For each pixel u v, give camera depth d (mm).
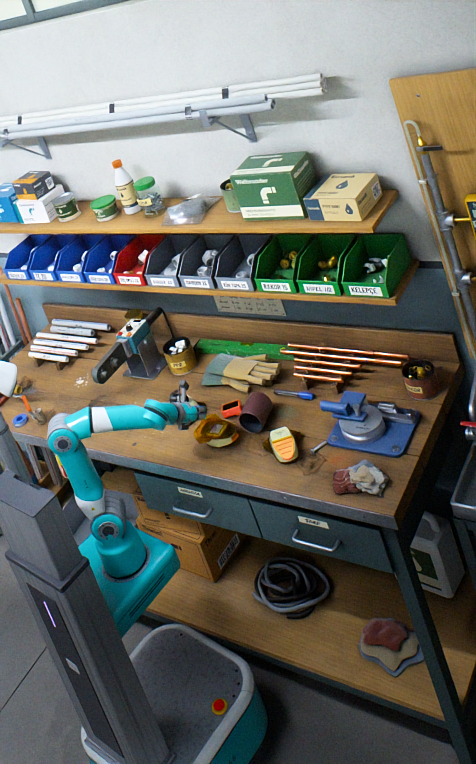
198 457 2526
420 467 2227
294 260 2641
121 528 2422
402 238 2458
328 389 2608
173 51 2729
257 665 2836
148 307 3267
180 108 2590
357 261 2506
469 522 2159
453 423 2552
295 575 2835
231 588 2927
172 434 2667
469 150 2231
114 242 3209
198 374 2916
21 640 3273
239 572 2978
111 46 2875
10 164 3429
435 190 2282
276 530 2390
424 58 2250
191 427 2666
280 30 2471
